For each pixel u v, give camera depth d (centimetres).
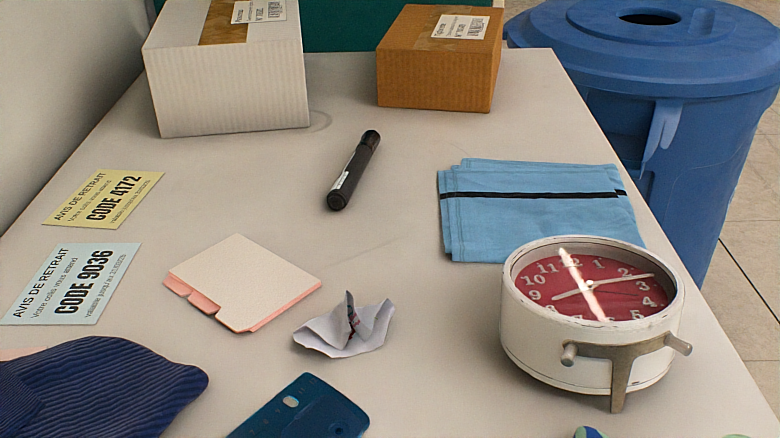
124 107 79.8
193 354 44.7
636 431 38.7
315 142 70.8
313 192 62.1
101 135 73.5
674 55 124.8
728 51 126.0
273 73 70.1
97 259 53.8
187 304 49.1
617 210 57.4
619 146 132.6
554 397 40.9
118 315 48.2
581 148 68.3
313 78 86.3
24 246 55.8
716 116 125.6
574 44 131.1
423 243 54.9
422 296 49.2
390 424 39.5
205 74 69.1
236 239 55.0
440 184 62.4
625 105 126.1
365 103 79.1
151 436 37.8
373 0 96.7
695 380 41.8
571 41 132.6
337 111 77.4
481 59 72.6
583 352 38.0
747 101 126.2
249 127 72.9
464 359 43.8
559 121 73.8
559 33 136.9
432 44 75.0
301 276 50.6
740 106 126.1
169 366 42.4
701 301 48.1
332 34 99.4
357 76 86.5
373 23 98.5
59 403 40.3
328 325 46.0
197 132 72.4
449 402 40.8
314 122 75.0
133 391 40.8
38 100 67.9
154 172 65.8
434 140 70.6
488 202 59.0
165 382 40.8
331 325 46.2
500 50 87.5
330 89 83.0
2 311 48.9
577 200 59.1
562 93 80.3
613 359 37.9
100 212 59.8
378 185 63.0
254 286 49.7
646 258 44.2
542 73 85.9
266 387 42.1
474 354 44.1
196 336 46.2
